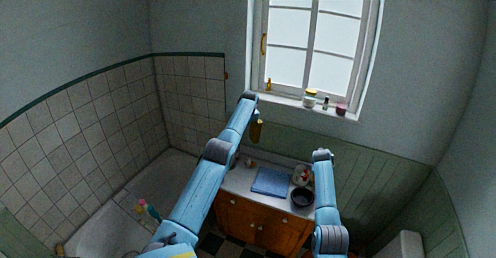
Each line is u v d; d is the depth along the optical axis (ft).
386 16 1.910
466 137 1.740
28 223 1.391
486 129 1.235
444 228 1.728
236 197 3.562
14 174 1.218
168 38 3.639
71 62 2.129
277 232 3.712
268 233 3.911
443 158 2.361
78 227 2.691
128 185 4.140
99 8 2.213
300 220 3.171
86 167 2.946
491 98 1.106
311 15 2.679
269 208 3.327
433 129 2.340
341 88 3.305
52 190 2.091
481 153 1.309
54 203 2.118
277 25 3.054
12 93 1.067
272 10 2.925
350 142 3.227
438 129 2.283
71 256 2.074
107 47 2.801
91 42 2.394
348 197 3.889
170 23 3.405
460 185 1.689
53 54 1.695
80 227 2.737
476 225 1.044
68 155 2.469
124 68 3.392
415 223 2.661
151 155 4.979
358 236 4.457
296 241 3.628
